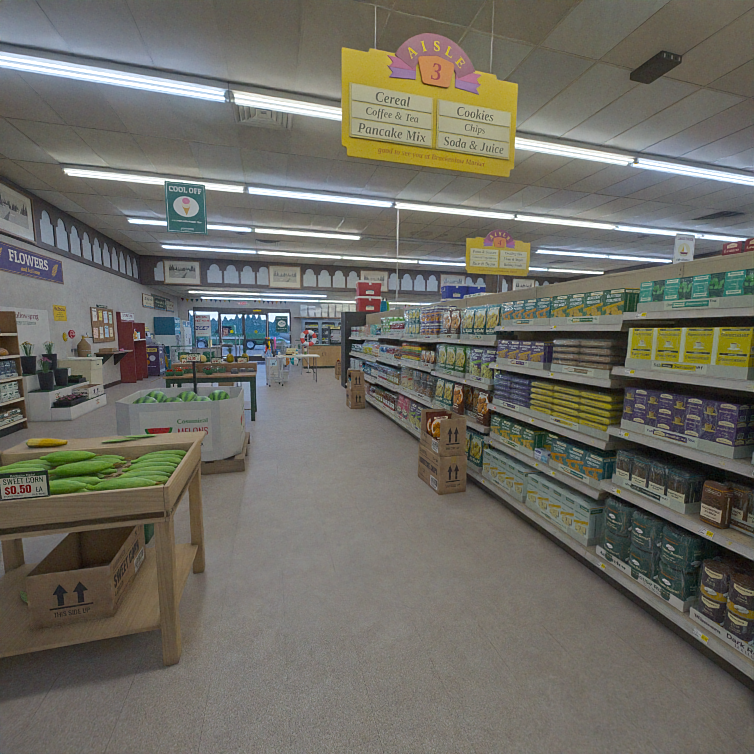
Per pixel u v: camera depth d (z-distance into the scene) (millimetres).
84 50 3065
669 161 4861
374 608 1925
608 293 2186
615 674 1563
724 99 3643
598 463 2212
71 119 4078
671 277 2177
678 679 1543
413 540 2553
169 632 1569
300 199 6508
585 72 3271
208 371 5725
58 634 1525
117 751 1264
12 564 1935
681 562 1724
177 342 13389
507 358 3070
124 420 3494
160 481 1570
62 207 7039
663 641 1732
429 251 10657
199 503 2145
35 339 6293
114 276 9628
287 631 1773
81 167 5206
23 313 6003
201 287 12455
